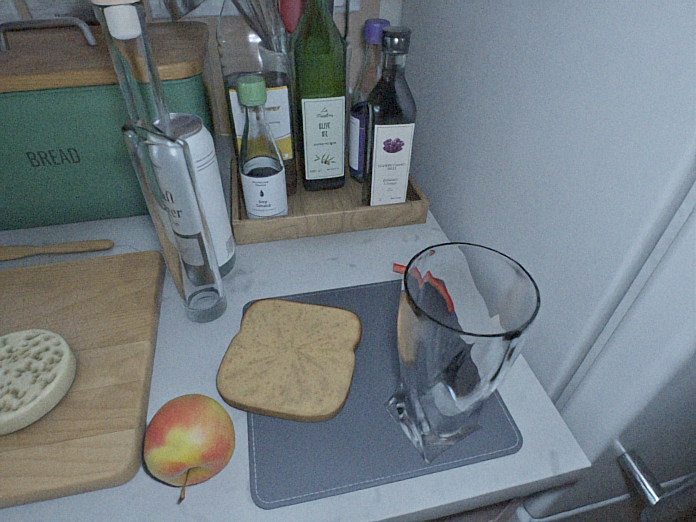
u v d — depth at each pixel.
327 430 0.324
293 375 0.346
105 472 0.279
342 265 0.476
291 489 0.290
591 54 0.287
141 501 0.284
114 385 0.331
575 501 0.431
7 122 0.432
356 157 0.577
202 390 0.352
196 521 0.276
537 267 0.382
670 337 0.255
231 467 0.304
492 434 0.323
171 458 0.257
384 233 0.522
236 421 0.331
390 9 0.661
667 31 0.230
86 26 0.478
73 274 0.428
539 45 0.338
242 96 0.418
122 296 0.405
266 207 0.489
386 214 0.517
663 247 0.266
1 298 0.400
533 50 0.346
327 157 0.551
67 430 0.301
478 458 0.309
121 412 0.313
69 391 0.325
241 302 0.430
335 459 0.307
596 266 0.310
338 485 0.293
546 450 0.317
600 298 0.310
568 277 0.342
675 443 0.376
